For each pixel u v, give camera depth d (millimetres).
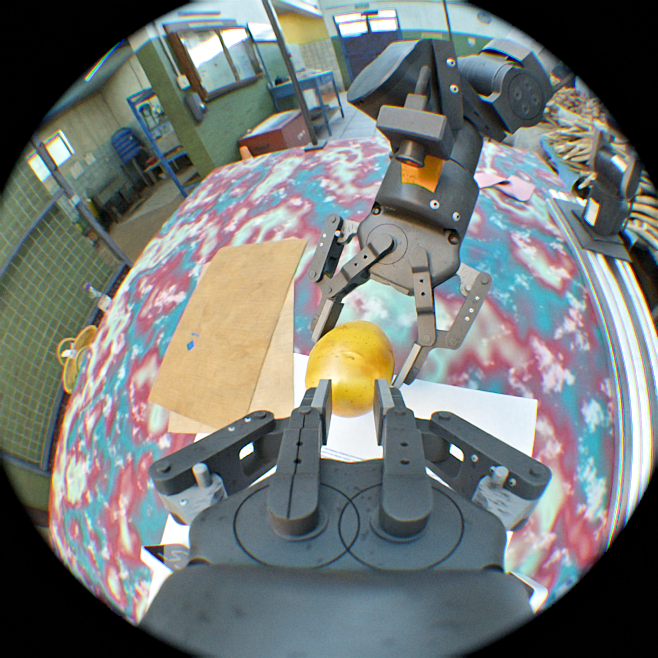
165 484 60
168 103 1151
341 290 205
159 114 2855
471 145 141
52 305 726
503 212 371
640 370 142
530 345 250
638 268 722
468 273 167
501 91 95
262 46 1684
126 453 296
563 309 256
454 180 141
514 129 121
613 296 203
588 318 237
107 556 193
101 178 3043
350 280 196
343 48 3776
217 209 598
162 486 60
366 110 133
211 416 298
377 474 70
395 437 80
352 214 441
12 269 465
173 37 702
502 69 82
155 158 3582
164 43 696
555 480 165
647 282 645
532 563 123
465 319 164
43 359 651
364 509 56
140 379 364
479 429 85
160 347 388
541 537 137
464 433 84
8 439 390
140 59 716
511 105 103
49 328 715
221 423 291
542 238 323
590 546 95
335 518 54
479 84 109
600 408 179
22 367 528
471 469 75
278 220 486
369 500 60
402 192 153
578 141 718
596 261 231
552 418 201
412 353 182
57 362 761
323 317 212
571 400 201
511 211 368
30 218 503
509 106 105
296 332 337
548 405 210
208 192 697
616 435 148
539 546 131
